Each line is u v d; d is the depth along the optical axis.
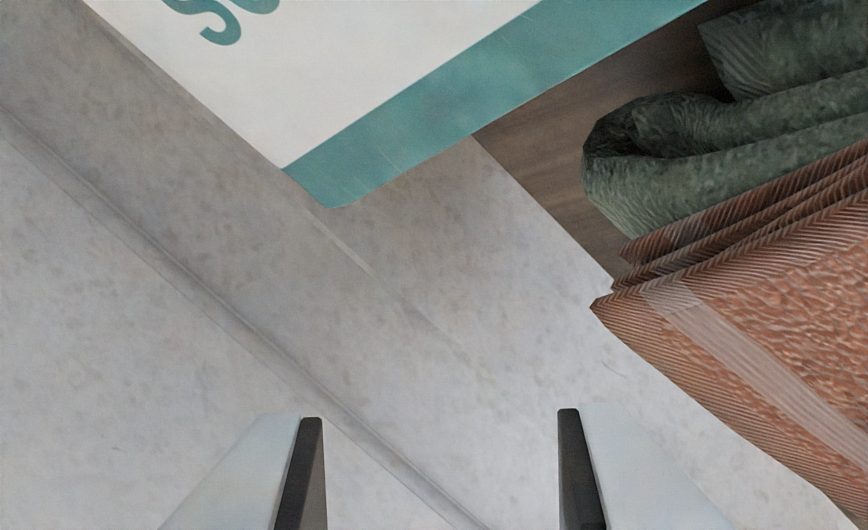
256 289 0.713
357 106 0.391
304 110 0.403
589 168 0.442
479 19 0.348
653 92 0.462
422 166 0.750
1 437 0.639
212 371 0.685
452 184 0.756
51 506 0.644
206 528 0.145
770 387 0.405
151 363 0.673
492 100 0.366
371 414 0.728
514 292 0.762
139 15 0.406
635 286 0.401
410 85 0.376
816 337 0.383
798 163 0.383
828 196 0.354
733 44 0.408
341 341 0.726
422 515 0.719
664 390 0.792
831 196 0.354
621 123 0.454
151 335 0.675
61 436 0.651
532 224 0.772
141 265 0.678
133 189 0.694
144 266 0.678
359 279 0.730
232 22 0.390
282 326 0.715
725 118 0.412
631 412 0.782
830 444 0.414
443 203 0.752
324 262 0.724
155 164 0.698
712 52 0.426
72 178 0.673
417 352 0.739
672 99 0.438
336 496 0.702
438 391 0.742
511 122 0.502
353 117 0.395
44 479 0.645
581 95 0.478
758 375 0.403
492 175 0.766
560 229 0.779
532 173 0.516
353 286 0.729
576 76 0.473
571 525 0.159
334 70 0.385
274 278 0.716
